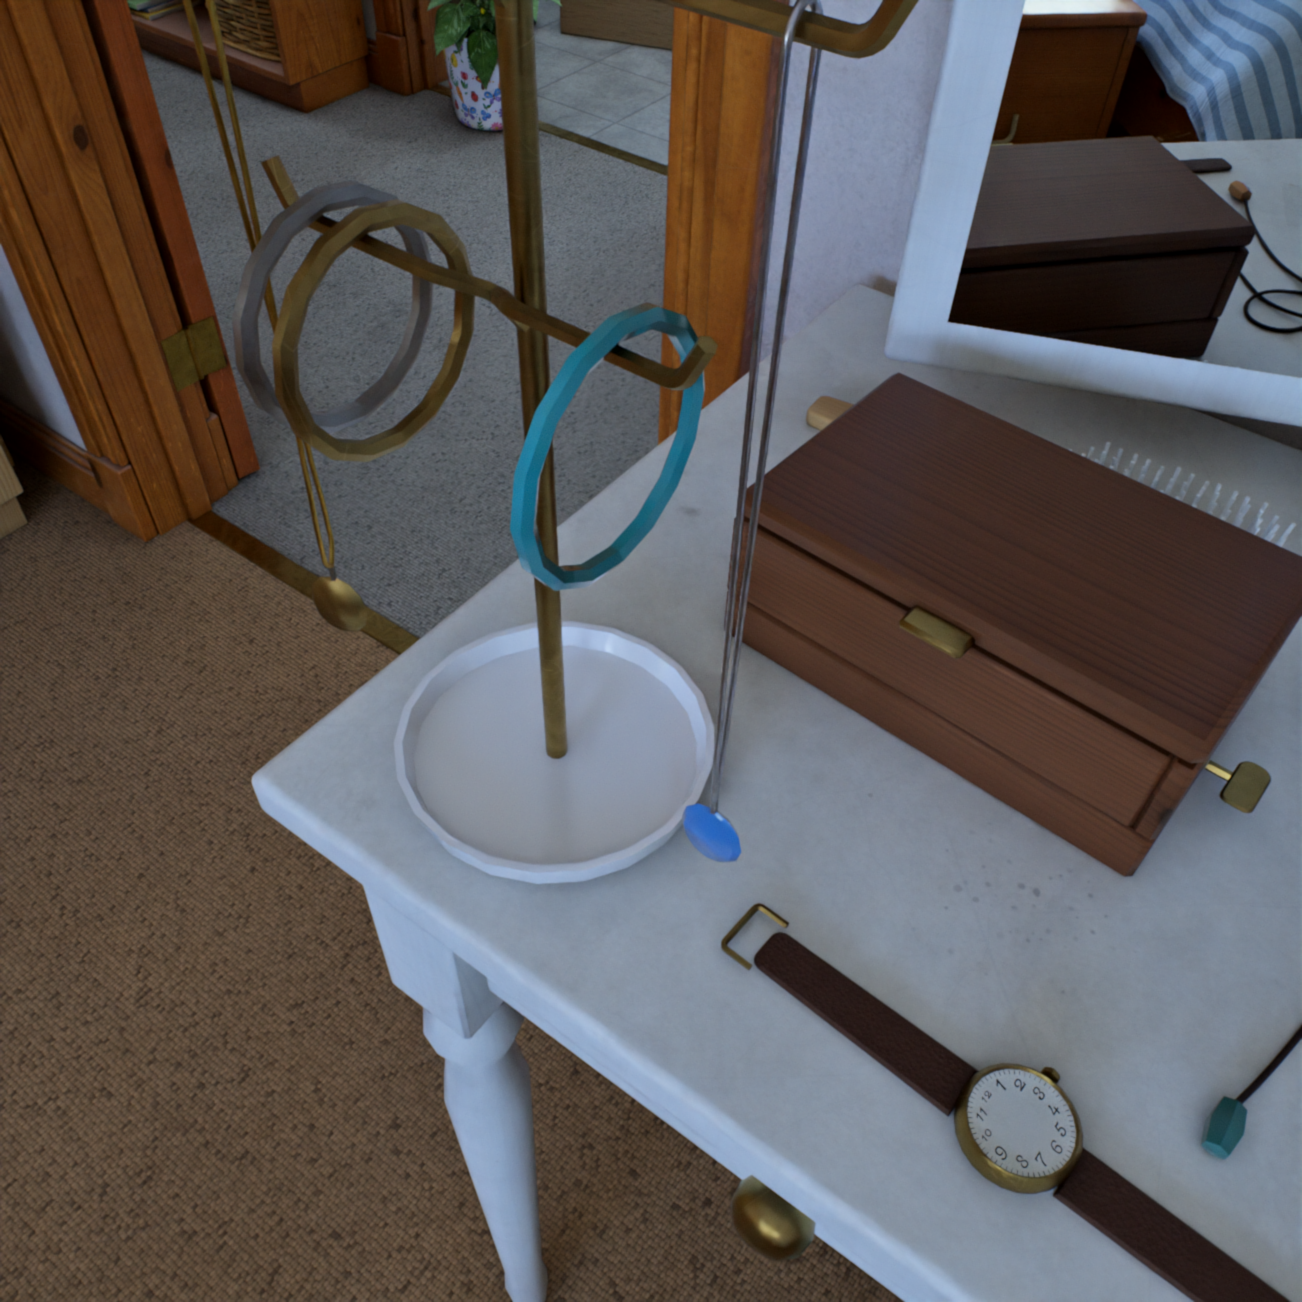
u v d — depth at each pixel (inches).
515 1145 26.45
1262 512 19.57
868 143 25.00
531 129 10.00
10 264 52.84
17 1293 38.51
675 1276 39.45
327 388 73.67
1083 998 14.52
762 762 16.89
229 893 48.91
